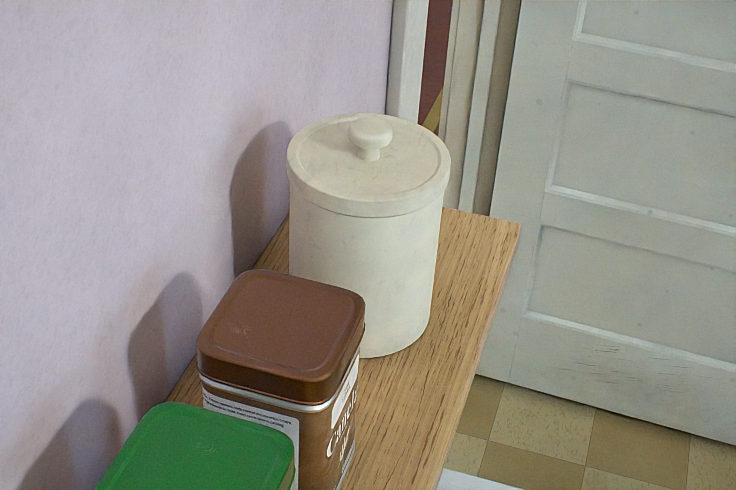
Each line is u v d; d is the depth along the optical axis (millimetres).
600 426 2451
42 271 470
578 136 2103
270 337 536
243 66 657
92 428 559
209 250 672
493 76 2121
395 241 636
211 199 655
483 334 720
